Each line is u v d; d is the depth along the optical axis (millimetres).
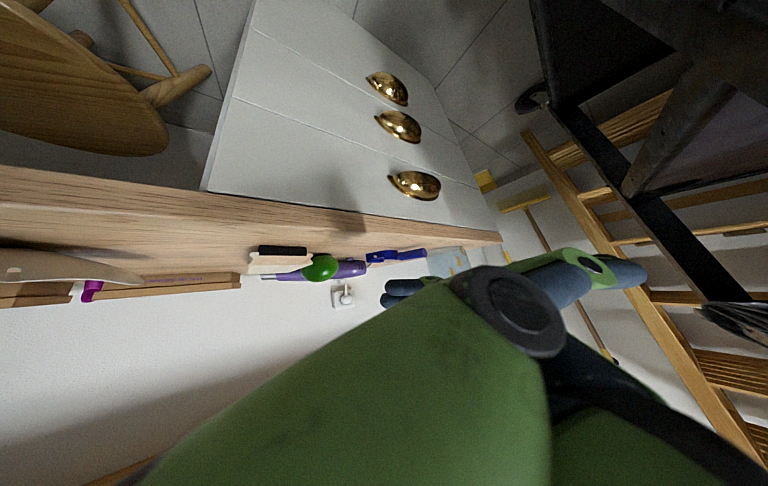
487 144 881
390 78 294
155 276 334
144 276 328
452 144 395
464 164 383
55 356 324
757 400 556
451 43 477
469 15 428
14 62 209
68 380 321
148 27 401
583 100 525
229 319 463
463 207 296
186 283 351
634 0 166
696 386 453
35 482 276
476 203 331
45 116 271
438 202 259
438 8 412
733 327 303
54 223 92
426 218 227
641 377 732
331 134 198
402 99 323
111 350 356
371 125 248
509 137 847
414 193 225
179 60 462
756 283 565
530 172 1090
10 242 112
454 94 616
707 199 624
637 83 636
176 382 381
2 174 75
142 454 329
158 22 395
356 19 417
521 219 1128
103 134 308
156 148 347
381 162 224
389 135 263
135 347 372
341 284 658
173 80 391
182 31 411
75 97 250
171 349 395
